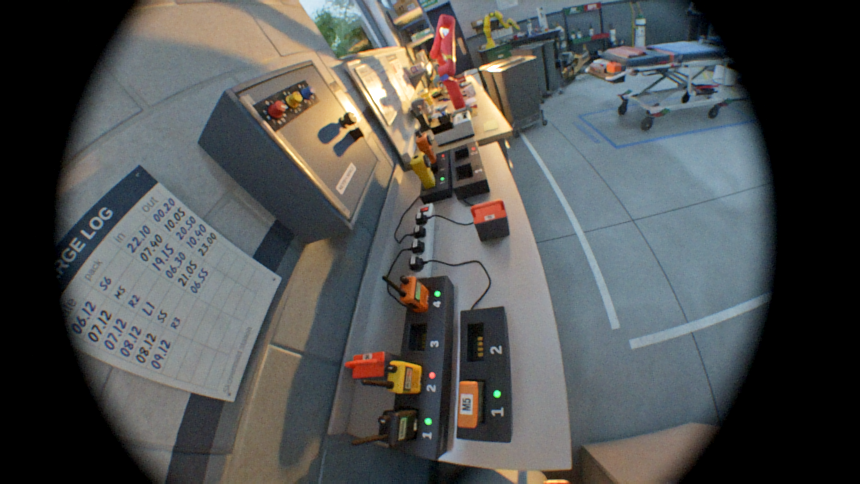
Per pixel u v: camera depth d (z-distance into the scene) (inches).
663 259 31.84
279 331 14.18
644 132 53.96
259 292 13.08
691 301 23.51
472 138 38.93
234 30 11.96
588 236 46.67
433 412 12.15
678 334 22.42
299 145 12.66
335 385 17.48
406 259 26.52
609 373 27.05
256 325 12.14
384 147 39.37
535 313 15.50
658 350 23.57
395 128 43.09
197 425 6.34
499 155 31.42
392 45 70.62
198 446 5.74
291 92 12.18
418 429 11.65
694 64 27.44
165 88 7.52
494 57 124.07
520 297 17.03
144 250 6.49
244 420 9.07
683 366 18.80
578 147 67.37
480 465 9.79
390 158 40.87
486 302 18.31
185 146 9.40
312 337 16.94
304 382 14.57
